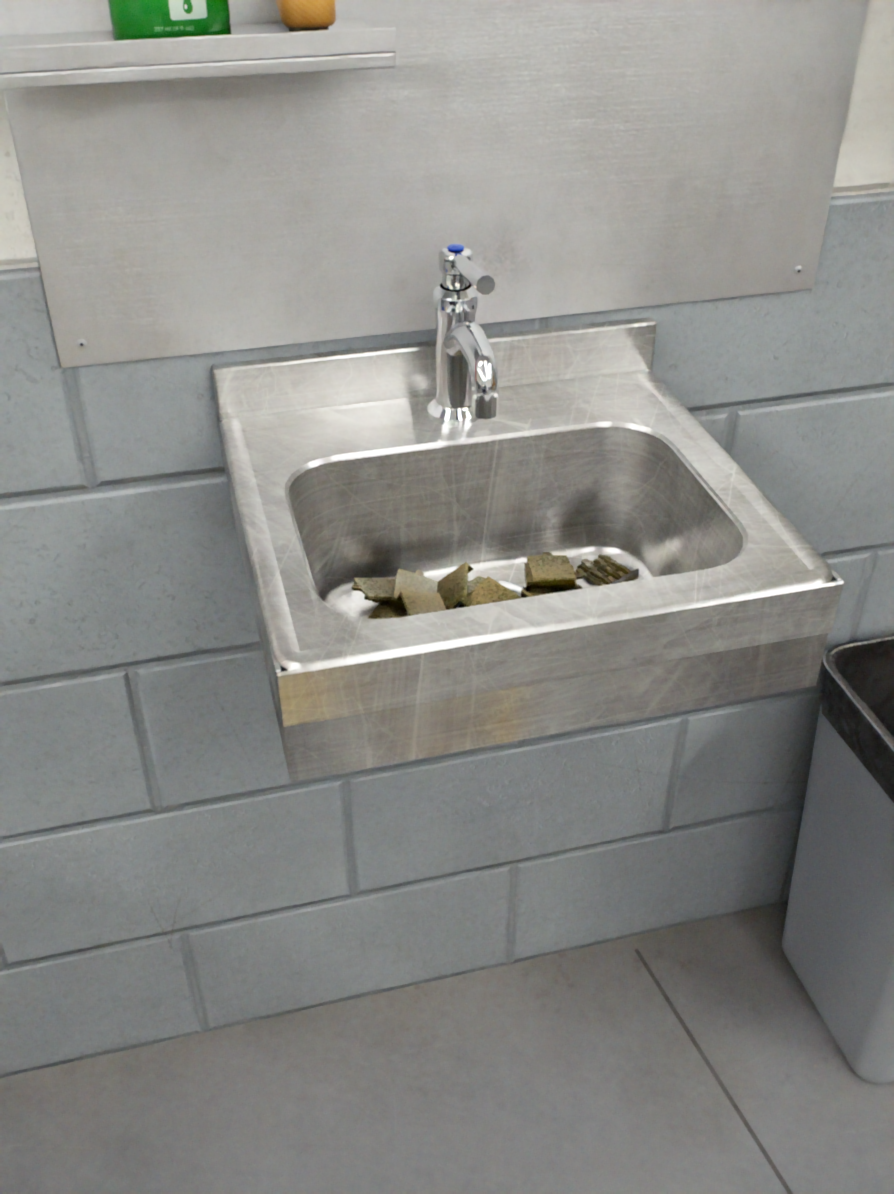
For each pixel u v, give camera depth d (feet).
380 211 3.137
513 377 3.487
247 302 3.187
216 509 3.541
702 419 3.812
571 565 3.373
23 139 2.814
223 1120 4.666
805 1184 4.468
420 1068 4.849
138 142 2.884
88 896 4.339
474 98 3.031
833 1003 4.889
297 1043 4.940
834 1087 4.787
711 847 5.146
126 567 3.577
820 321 3.711
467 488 3.314
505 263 3.314
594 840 4.910
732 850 5.198
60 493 3.380
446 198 3.163
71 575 3.544
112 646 3.729
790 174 3.383
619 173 3.248
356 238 3.163
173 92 2.840
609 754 4.626
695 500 3.116
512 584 3.373
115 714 3.888
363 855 4.596
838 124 3.332
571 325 3.492
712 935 5.387
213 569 3.661
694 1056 4.897
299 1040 4.951
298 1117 4.677
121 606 3.652
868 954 4.510
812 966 5.021
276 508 2.954
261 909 4.624
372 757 2.659
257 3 2.776
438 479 3.277
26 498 3.362
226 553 3.640
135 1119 4.668
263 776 4.219
